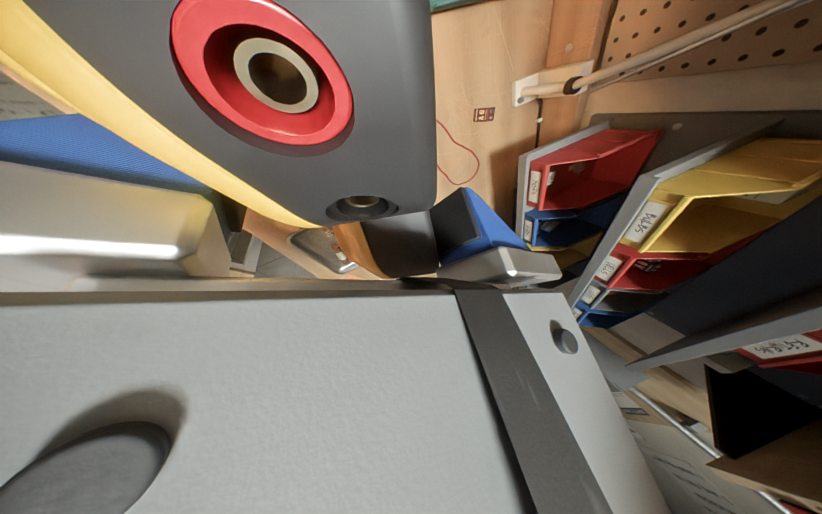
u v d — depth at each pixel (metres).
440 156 0.469
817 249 0.293
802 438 0.380
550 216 0.463
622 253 0.345
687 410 0.718
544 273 0.064
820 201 0.268
